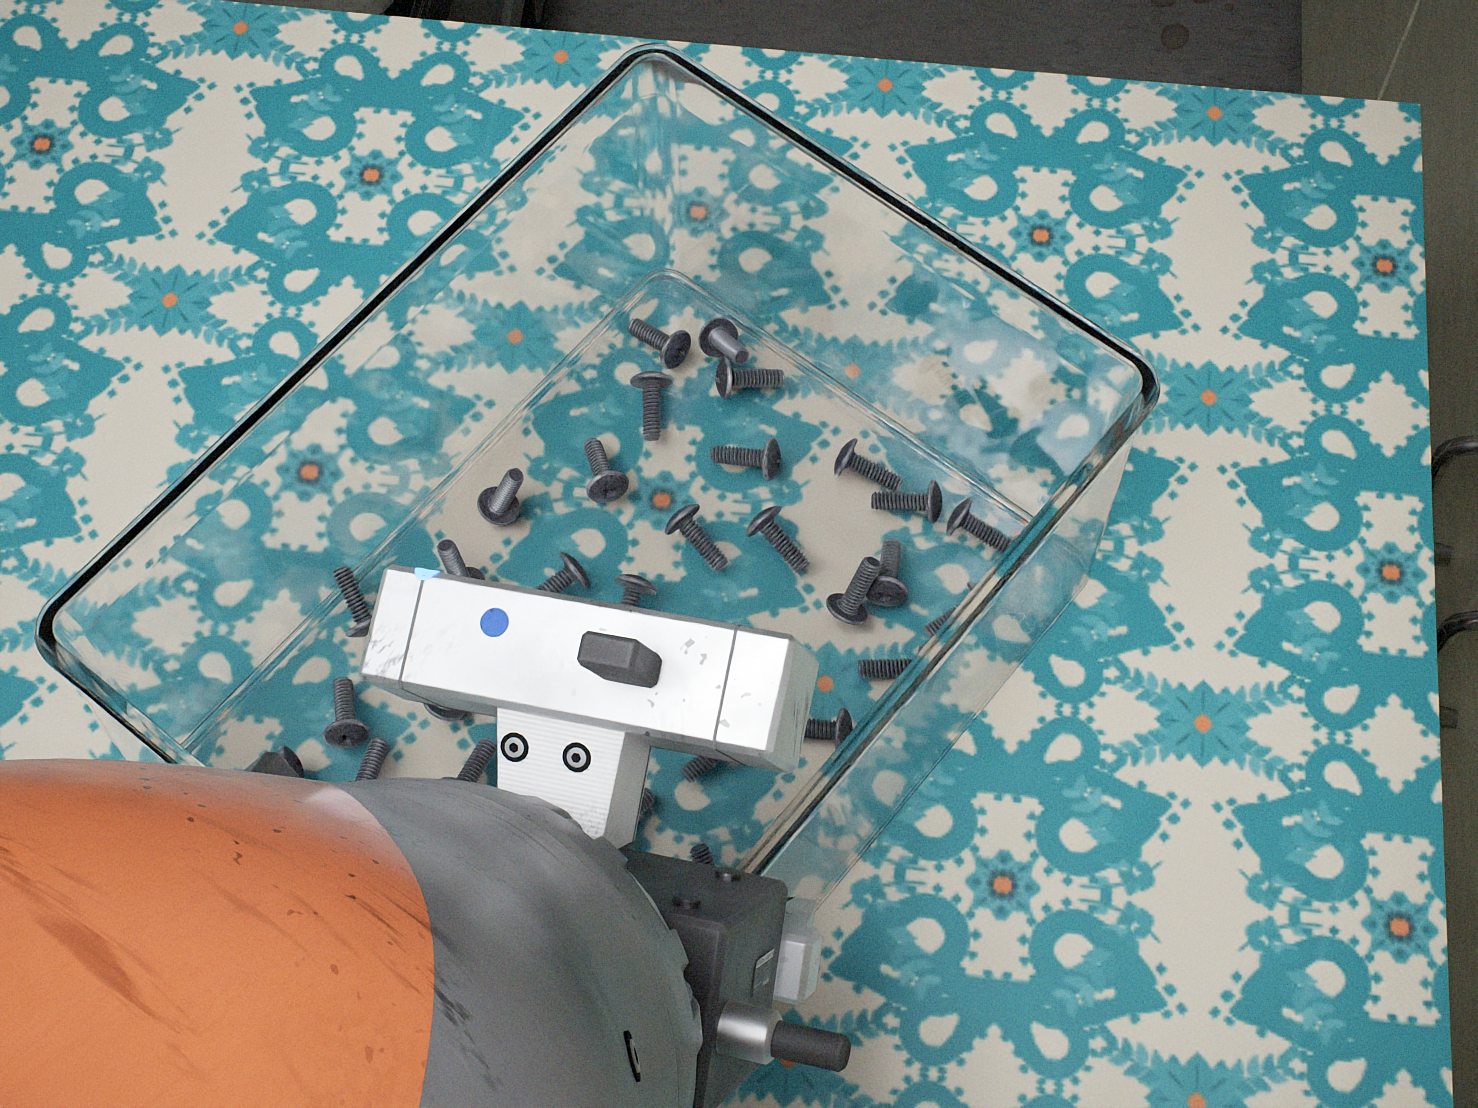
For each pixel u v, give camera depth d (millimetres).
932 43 1715
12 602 720
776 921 489
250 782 330
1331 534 730
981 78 813
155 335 765
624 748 453
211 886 285
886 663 689
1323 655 711
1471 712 1010
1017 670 709
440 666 461
